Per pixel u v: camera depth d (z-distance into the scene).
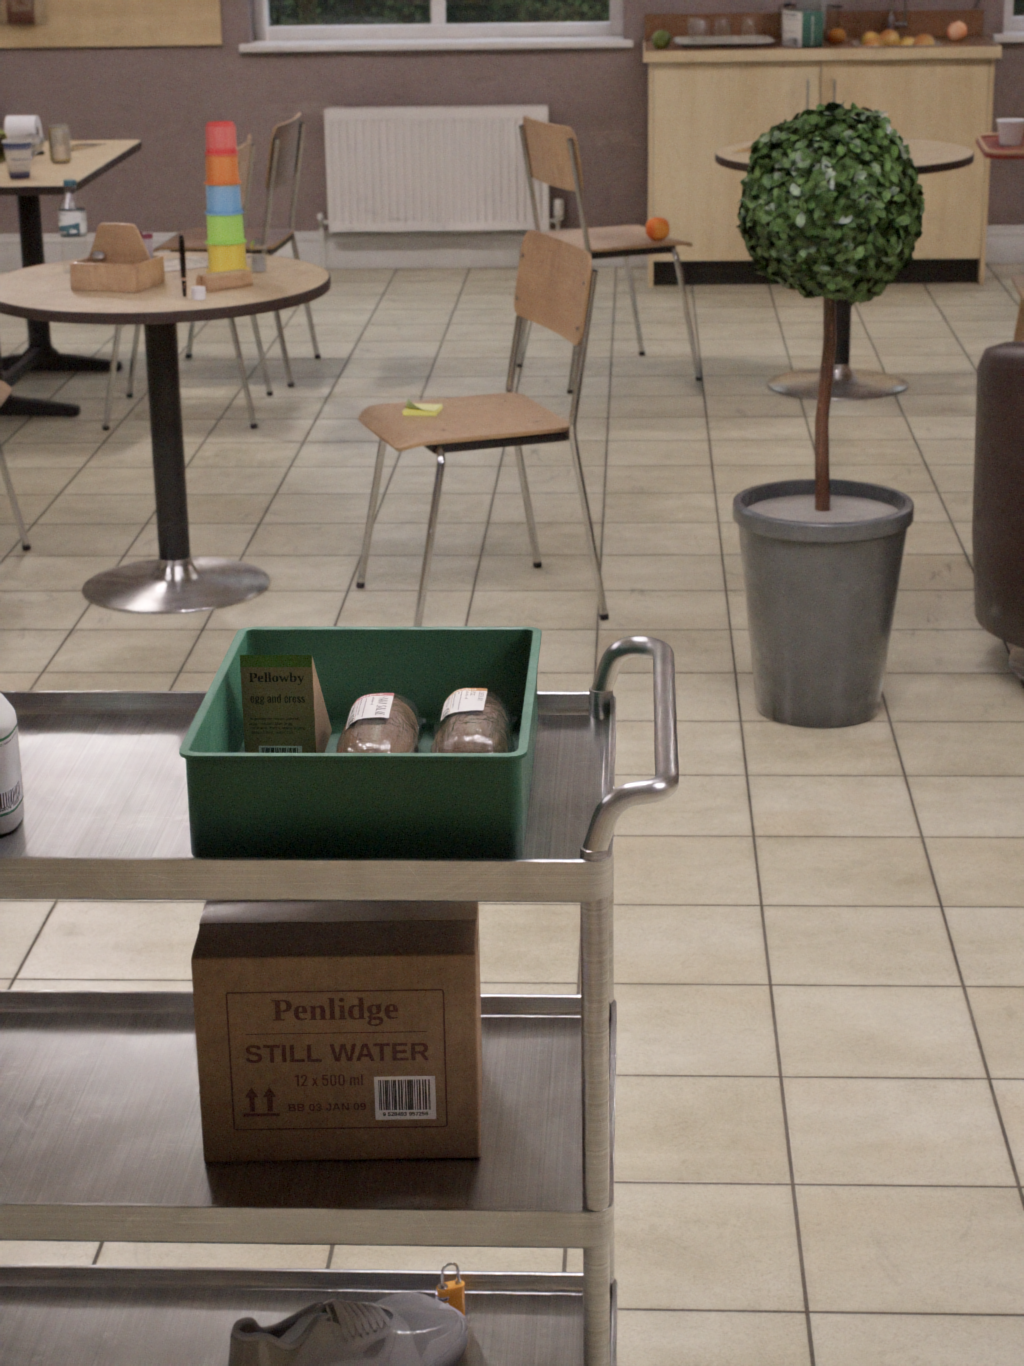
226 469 7.033
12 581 6.020
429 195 10.006
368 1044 2.362
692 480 6.828
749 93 9.383
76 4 9.893
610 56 9.872
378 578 5.992
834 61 9.328
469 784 2.180
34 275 5.805
